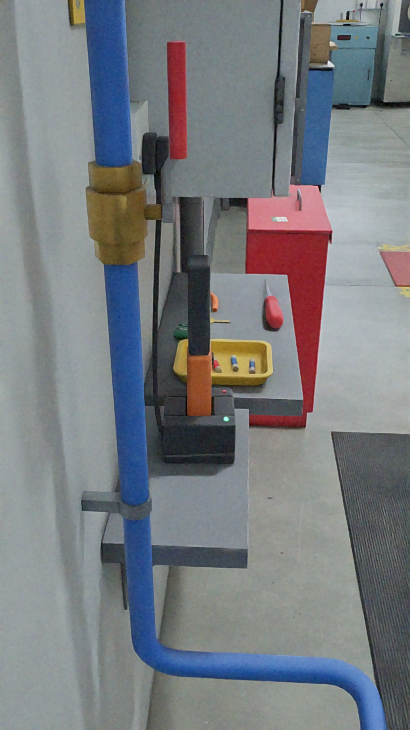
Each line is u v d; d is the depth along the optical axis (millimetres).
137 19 753
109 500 639
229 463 865
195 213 1415
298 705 1248
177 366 1035
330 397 2190
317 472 1850
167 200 501
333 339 2552
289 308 1284
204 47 763
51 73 504
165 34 759
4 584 432
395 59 7364
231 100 788
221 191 840
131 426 589
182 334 1162
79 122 593
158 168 697
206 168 827
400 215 3952
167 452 853
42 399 505
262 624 1407
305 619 1418
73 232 583
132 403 578
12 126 423
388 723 1212
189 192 842
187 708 1243
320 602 1458
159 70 777
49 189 507
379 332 2605
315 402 2163
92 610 707
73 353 595
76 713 647
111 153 478
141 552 660
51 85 505
